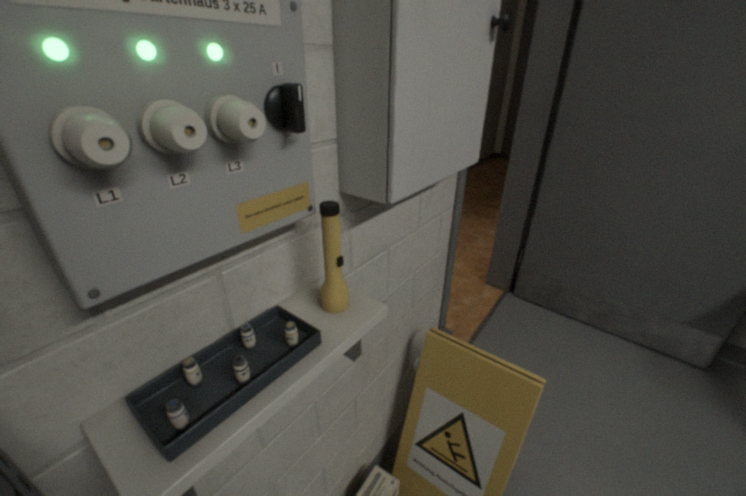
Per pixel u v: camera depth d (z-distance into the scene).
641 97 1.315
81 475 0.353
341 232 0.594
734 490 1.061
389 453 1.173
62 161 0.227
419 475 0.976
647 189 1.411
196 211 0.314
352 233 0.622
